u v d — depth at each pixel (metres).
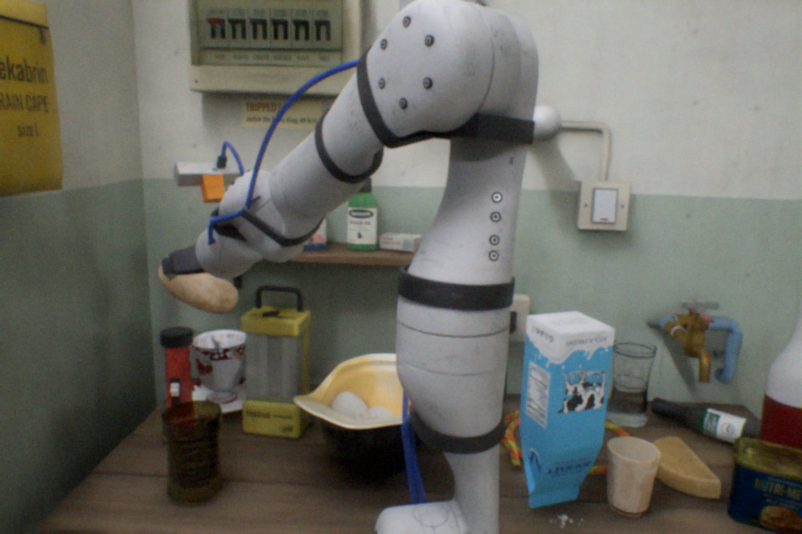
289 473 0.923
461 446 0.490
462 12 0.410
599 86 1.102
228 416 1.098
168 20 1.122
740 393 1.204
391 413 1.026
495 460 0.510
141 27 1.128
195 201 1.189
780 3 1.056
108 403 1.091
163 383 1.273
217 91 1.088
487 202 0.476
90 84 0.996
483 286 0.460
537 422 0.820
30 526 0.888
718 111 1.098
